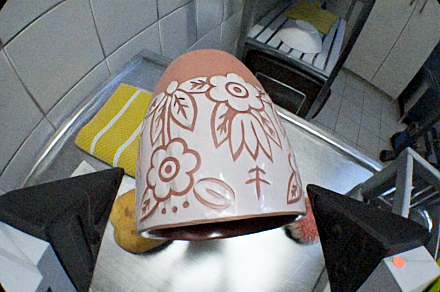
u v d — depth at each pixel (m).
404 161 0.204
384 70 1.532
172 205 0.076
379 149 1.452
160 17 0.433
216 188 0.076
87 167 0.309
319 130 0.365
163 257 0.261
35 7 0.174
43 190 0.055
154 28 0.439
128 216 0.216
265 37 0.927
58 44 0.249
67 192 0.058
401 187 0.189
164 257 0.261
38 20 0.192
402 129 1.594
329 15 1.158
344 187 0.329
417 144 1.120
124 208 0.221
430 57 1.228
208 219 0.071
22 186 0.267
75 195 0.058
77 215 0.055
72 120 0.336
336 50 0.956
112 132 0.331
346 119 1.556
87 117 0.353
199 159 0.081
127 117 0.353
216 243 0.277
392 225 0.056
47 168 0.299
